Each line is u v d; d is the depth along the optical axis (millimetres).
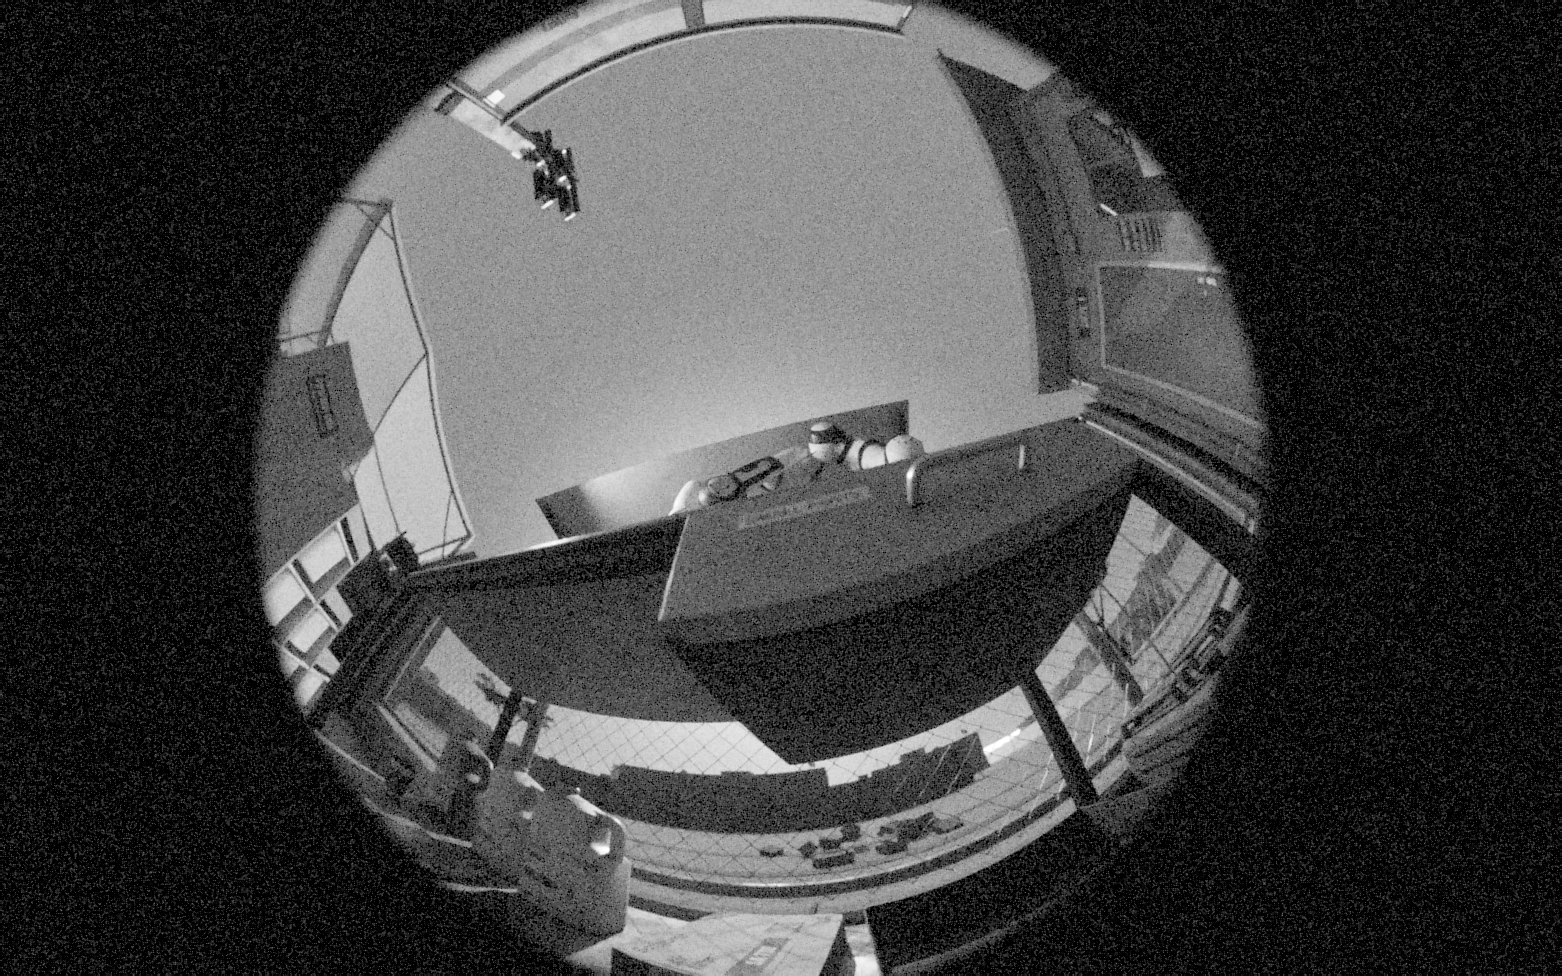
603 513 1233
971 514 199
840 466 950
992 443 208
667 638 196
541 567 319
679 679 485
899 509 234
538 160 684
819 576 196
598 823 222
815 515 259
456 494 2121
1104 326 1058
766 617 188
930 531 200
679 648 201
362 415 885
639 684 504
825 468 952
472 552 2015
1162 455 718
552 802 217
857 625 195
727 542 256
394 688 611
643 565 304
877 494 261
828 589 184
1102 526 182
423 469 2008
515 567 334
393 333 1270
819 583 191
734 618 188
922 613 196
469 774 216
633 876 223
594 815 229
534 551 344
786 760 399
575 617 406
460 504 2154
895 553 194
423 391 1764
